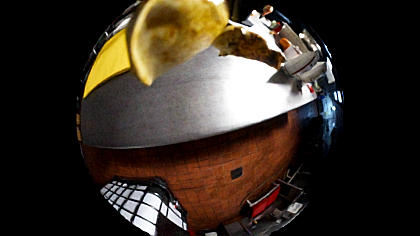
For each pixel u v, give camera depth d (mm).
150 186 596
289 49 219
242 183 1067
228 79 156
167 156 892
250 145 1169
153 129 115
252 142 1184
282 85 208
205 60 150
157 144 114
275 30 377
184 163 929
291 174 1499
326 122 2187
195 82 140
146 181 659
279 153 1338
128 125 103
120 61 92
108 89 91
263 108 169
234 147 1104
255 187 1117
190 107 133
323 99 2834
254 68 180
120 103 101
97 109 75
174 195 807
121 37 86
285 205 540
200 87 141
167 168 866
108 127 87
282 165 1354
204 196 906
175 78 132
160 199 496
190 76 139
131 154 756
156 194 500
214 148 1040
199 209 835
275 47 261
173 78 131
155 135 115
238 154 1107
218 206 914
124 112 103
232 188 1019
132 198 289
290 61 186
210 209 873
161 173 832
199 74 143
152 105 119
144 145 108
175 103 128
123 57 95
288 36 283
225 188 995
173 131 122
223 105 146
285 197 761
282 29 286
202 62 148
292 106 213
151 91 120
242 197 1033
